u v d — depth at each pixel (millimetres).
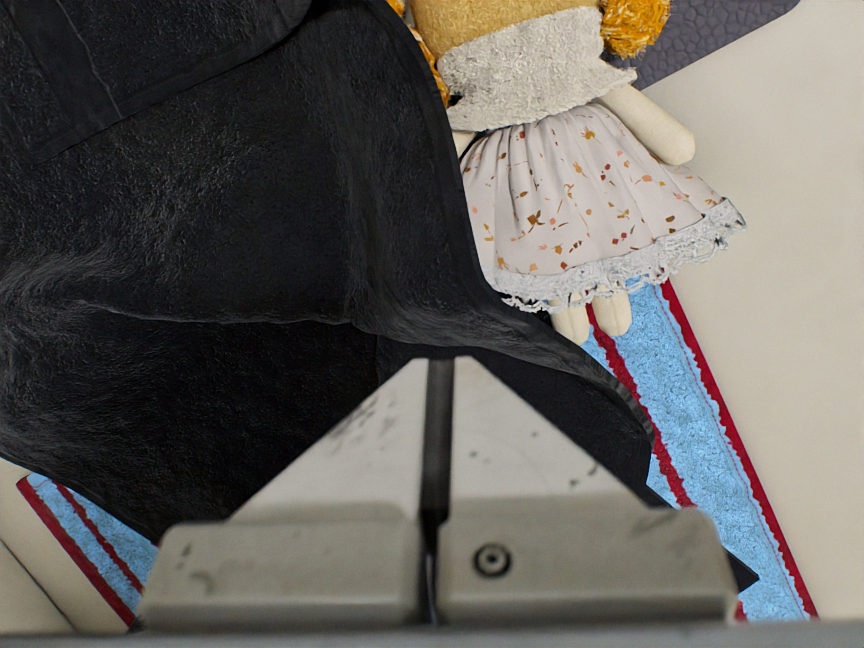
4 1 340
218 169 341
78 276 359
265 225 344
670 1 295
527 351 280
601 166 261
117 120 351
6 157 378
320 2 291
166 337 391
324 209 345
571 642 56
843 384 346
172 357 399
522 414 93
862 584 386
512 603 68
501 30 263
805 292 333
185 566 74
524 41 262
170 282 355
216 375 402
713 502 379
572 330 289
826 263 327
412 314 290
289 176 338
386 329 330
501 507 80
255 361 393
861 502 368
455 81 275
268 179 337
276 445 410
